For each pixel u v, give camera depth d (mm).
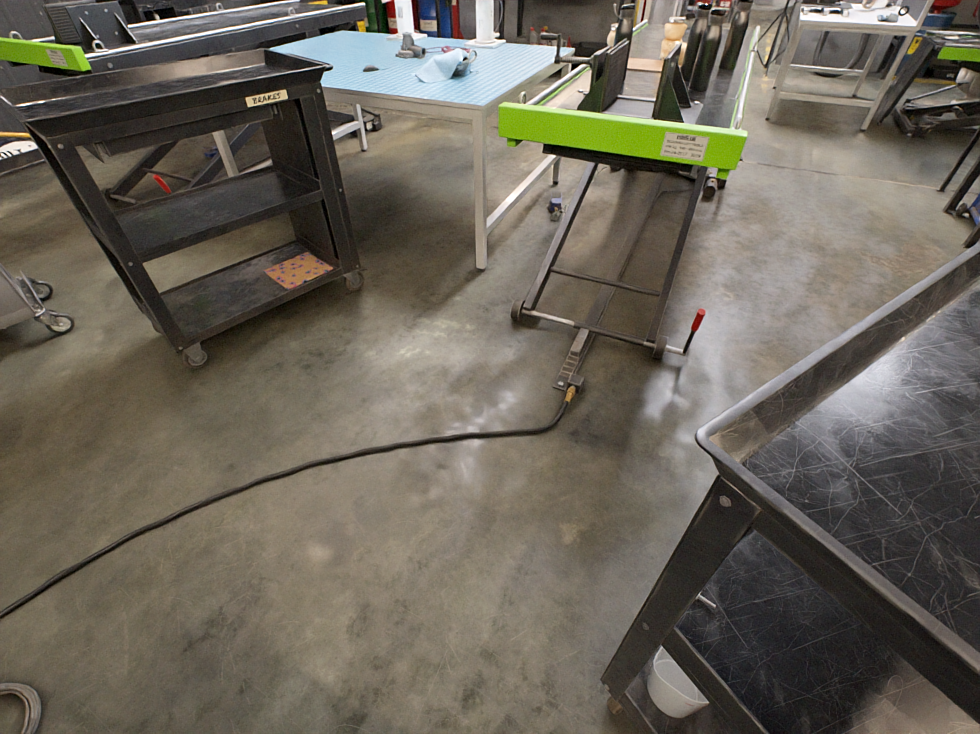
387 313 2102
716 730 890
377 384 1776
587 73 1935
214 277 2047
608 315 2085
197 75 1692
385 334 1994
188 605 1200
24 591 1226
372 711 1036
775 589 740
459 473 1486
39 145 1485
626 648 800
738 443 464
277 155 1959
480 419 1649
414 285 2265
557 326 2029
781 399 487
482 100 1869
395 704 1046
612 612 1184
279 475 1470
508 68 2286
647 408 1683
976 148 3619
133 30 2782
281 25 2977
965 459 469
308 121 1676
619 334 1893
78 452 1551
